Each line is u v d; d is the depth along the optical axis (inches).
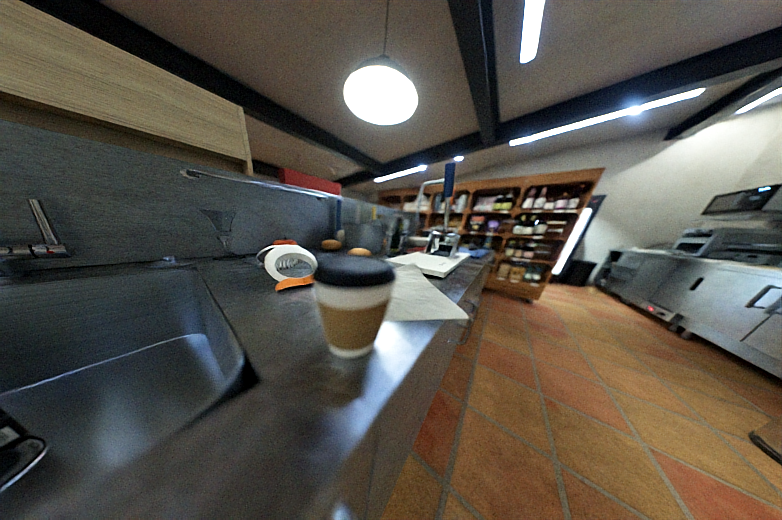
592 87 59.92
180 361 11.25
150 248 13.83
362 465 5.44
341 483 3.12
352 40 44.95
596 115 63.75
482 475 20.68
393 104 43.11
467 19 35.27
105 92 11.78
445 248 26.08
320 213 25.11
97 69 11.36
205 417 3.44
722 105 65.70
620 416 28.67
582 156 100.42
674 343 50.81
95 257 12.05
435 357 12.60
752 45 45.81
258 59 49.62
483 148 87.64
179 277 12.52
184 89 14.23
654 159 86.46
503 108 69.63
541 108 69.77
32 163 9.71
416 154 108.00
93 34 37.29
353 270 3.96
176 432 3.23
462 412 27.79
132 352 11.67
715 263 50.05
